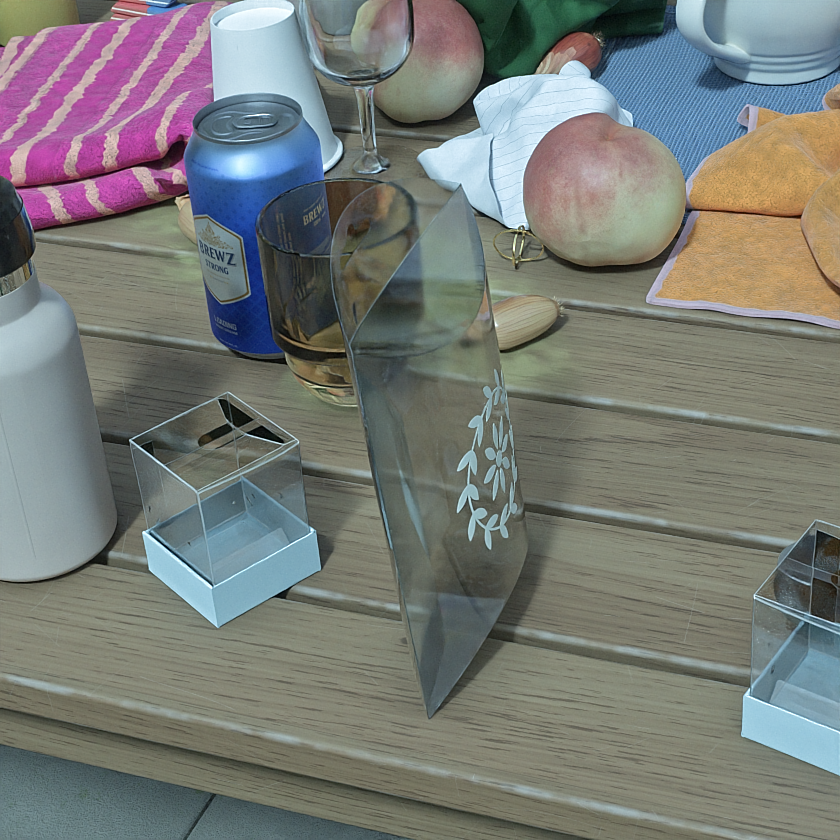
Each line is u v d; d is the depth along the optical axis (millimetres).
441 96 1106
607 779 677
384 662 738
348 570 788
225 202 871
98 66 1168
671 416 869
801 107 1116
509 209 1020
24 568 787
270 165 862
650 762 683
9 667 753
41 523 776
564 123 960
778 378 882
